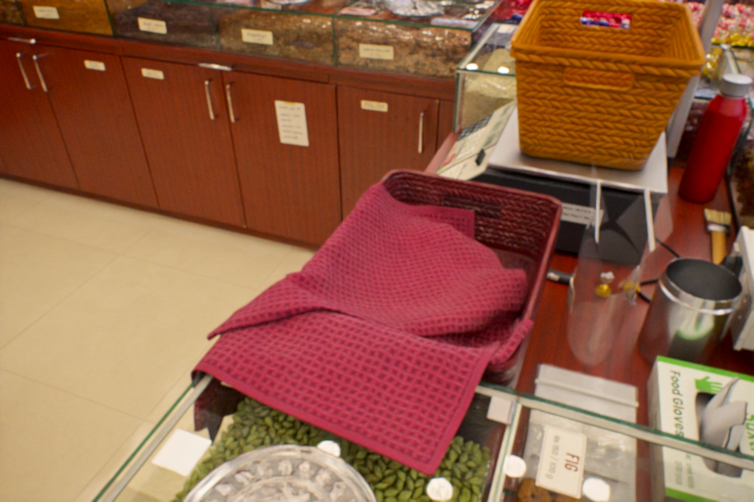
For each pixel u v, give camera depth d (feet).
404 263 2.582
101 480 4.914
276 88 6.265
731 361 2.596
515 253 2.844
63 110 7.631
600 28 3.547
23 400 5.608
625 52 3.557
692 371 2.330
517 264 2.782
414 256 2.624
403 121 5.935
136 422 5.398
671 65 2.532
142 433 5.298
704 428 2.132
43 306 6.724
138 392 5.687
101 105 7.335
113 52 6.800
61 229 8.033
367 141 6.220
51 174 8.450
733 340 2.487
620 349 2.657
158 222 8.175
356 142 6.276
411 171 2.880
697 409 2.278
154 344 6.222
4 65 7.566
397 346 1.848
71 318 6.557
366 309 2.258
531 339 2.710
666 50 3.428
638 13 3.448
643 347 2.595
